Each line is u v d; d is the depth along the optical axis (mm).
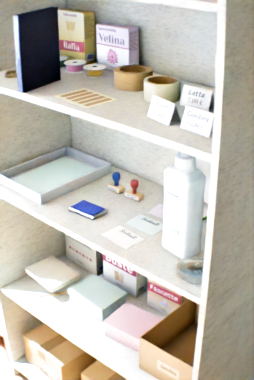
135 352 1678
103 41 1608
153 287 1829
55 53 1507
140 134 1199
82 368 2042
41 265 1994
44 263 2005
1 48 1641
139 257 1404
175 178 1313
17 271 2009
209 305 1240
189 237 1362
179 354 1659
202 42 1449
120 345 1707
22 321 2114
